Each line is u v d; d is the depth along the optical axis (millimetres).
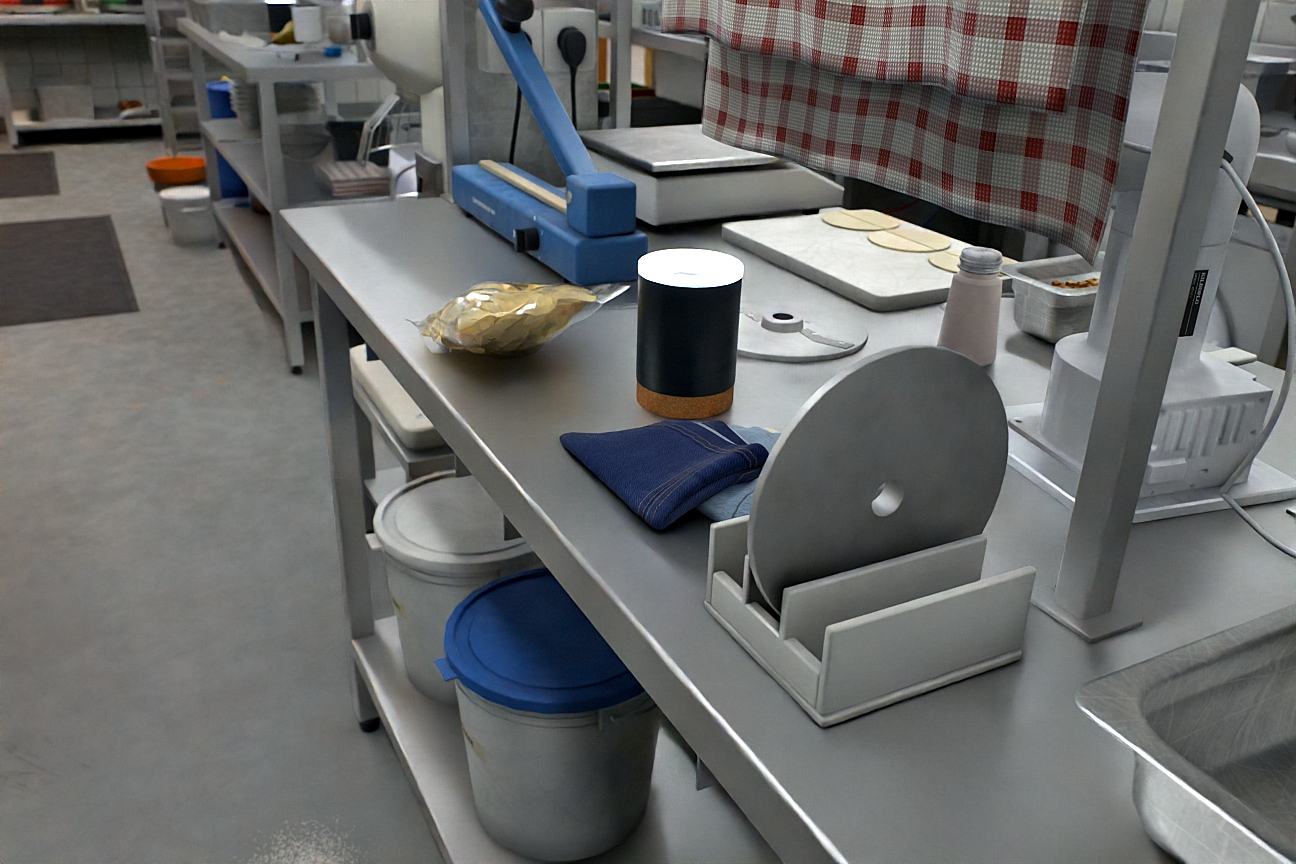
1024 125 676
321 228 1446
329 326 1575
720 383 916
